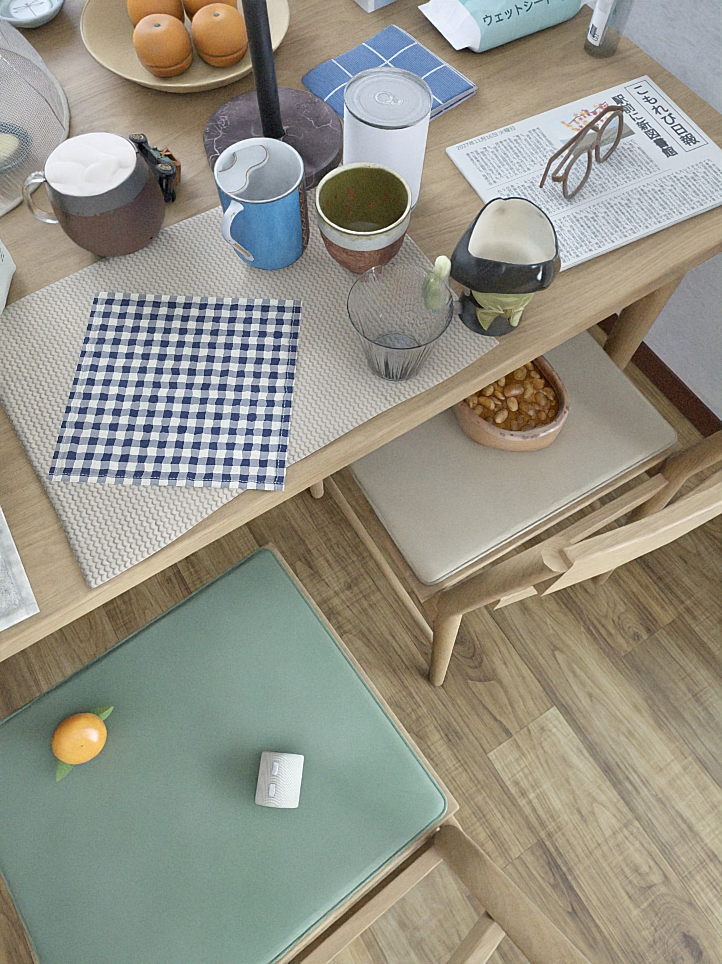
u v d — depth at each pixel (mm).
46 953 642
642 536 455
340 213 636
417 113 583
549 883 1042
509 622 1208
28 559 528
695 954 1006
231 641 758
